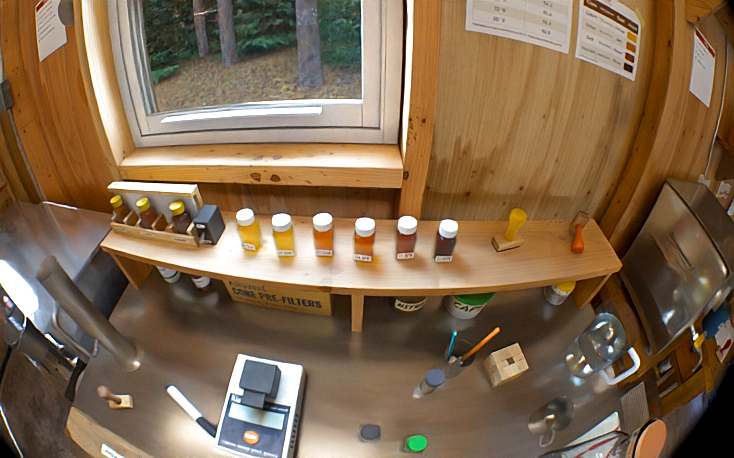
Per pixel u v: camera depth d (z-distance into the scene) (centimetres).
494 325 44.0
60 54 40.0
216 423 29.5
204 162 46.3
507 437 25.0
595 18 29.7
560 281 34.3
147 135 52.1
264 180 46.4
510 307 46.7
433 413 31.9
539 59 37.7
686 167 31.0
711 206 19.2
